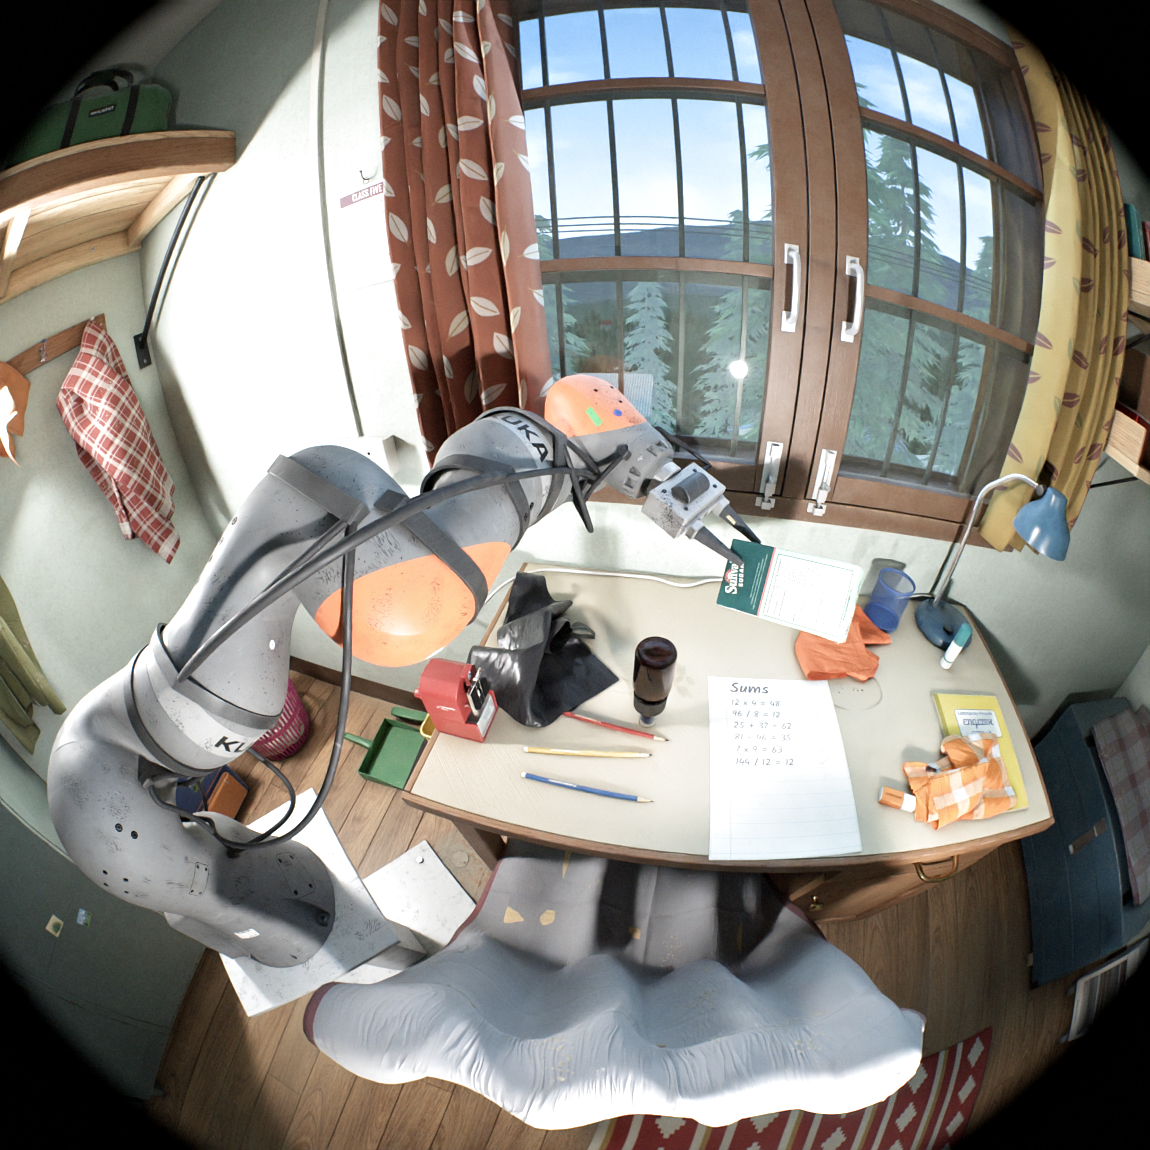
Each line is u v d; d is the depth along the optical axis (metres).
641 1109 0.116
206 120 0.364
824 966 0.288
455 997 0.219
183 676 0.214
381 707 1.506
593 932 0.521
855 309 0.465
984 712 0.482
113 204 0.330
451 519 0.360
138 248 0.585
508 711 0.607
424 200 0.466
